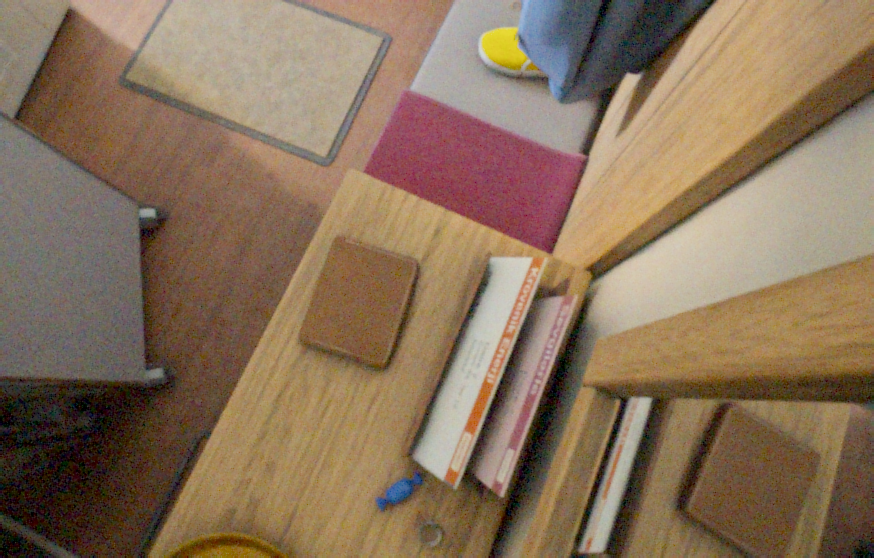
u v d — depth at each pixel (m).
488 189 1.131
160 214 1.600
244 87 1.744
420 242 0.677
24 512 1.426
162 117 1.727
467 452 0.519
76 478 1.447
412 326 0.649
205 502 0.600
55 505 1.430
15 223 1.044
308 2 1.838
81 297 1.212
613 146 0.878
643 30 0.777
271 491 0.602
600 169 0.913
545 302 0.595
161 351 1.534
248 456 0.612
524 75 1.210
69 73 1.772
